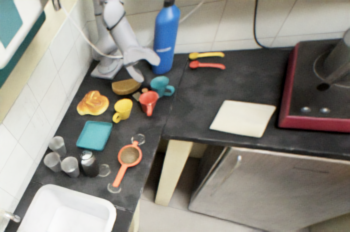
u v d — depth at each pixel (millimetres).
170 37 788
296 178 751
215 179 958
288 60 725
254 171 807
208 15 782
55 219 1025
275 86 721
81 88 1079
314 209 862
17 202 902
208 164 1111
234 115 705
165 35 782
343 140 587
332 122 575
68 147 940
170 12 727
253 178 846
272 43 778
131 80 937
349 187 691
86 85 1075
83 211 974
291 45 761
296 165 700
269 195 901
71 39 918
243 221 1212
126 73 1008
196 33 849
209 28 816
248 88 753
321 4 646
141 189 736
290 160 692
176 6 729
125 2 854
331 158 597
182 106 819
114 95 975
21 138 810
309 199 821
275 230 1152
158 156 1670
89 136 918
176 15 731
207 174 1053
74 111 1025
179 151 877
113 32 686
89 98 966
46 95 873
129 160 798
